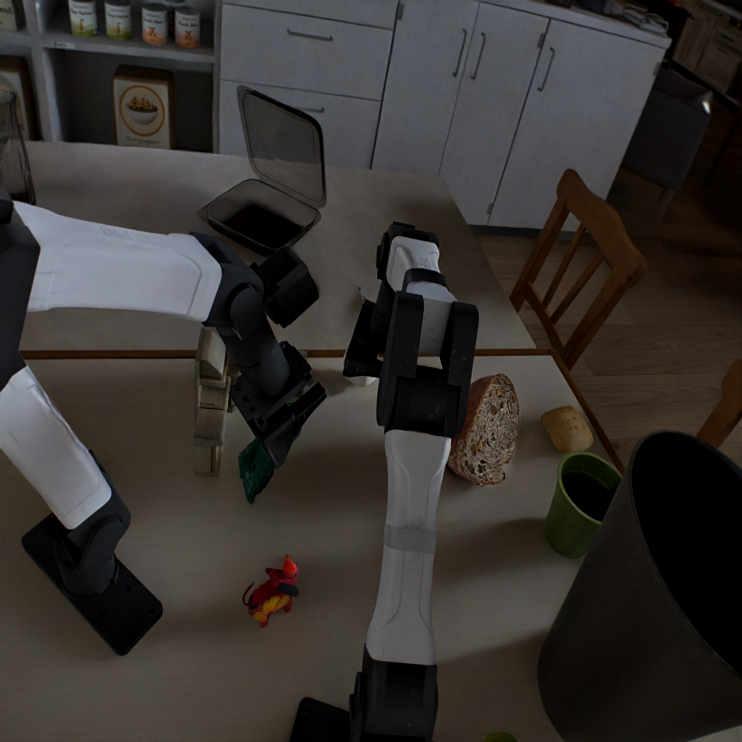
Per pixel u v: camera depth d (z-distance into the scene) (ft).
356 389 3.316
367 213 4.821
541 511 2.999
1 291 1.261
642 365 8.683
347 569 2.541
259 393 2.281
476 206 9.682
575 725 2.121
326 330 3.685
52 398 2.814
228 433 2.906
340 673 2.236
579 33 8.268
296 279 2.134
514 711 2.272
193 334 3.398
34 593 2.171
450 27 7.800
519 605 2.602
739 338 9.921
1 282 1.251
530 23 8.018
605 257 4.733
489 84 8.435
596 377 8.231
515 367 3.772
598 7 8.566
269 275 2.090
